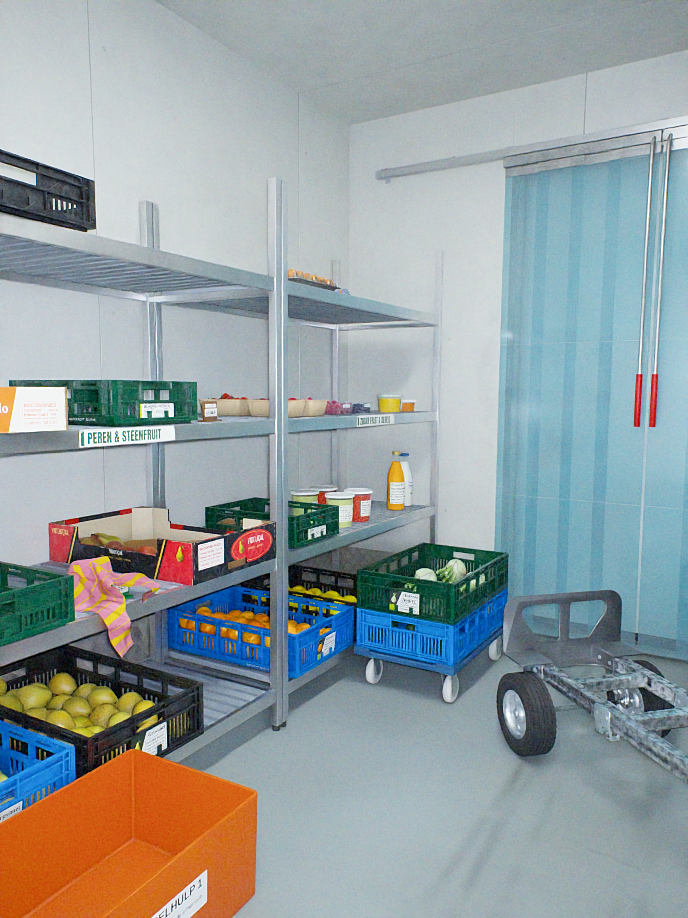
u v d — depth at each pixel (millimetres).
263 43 2865
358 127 3693
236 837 1572
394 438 3735
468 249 3448
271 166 3185
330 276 3645
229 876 1561
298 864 1760
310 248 3478
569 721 2528
